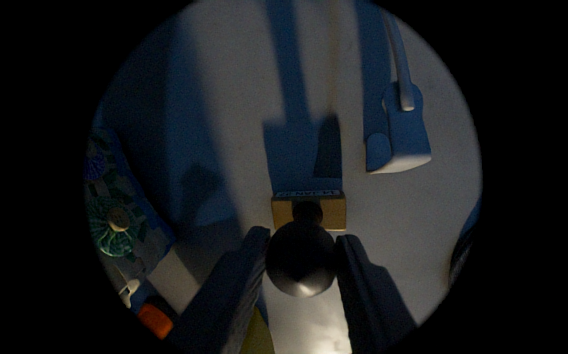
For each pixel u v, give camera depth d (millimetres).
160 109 145
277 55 116
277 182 141
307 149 129
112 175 126
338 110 118
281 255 69
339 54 108
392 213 129
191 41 124
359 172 126
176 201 168
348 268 67
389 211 129
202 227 170
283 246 70
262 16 110
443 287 136
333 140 124
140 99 147
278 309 181
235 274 57
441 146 109
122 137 163
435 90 101
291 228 77
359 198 131
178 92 137
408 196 123
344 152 125
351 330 51
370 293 51
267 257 74
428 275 136
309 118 123
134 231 120
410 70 101
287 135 129
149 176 168
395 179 122
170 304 227
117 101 153
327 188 134
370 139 116
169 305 229
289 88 120
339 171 129
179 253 189
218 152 145
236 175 147
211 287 51
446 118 104
